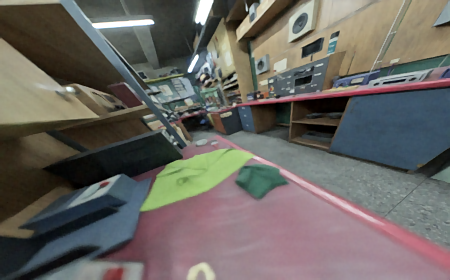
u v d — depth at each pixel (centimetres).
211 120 278.2
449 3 59.5
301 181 20.0
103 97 50.4
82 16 28.7
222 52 190.8
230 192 21.8
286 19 121.5
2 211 21.6
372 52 90.3
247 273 11.5
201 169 30.8
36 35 32.8
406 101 61.9
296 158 124.5
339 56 93.2
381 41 84.5
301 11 104.9
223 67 213.1
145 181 32.2
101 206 23.3
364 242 11.5
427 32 70.3
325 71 96.1
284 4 112.6
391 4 74.1
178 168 34.2
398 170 83.0
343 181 85.9
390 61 86.2
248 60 191.7
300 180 20.3
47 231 19.5
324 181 90.0
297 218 14.9
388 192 71.5
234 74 206.6
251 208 17.8
